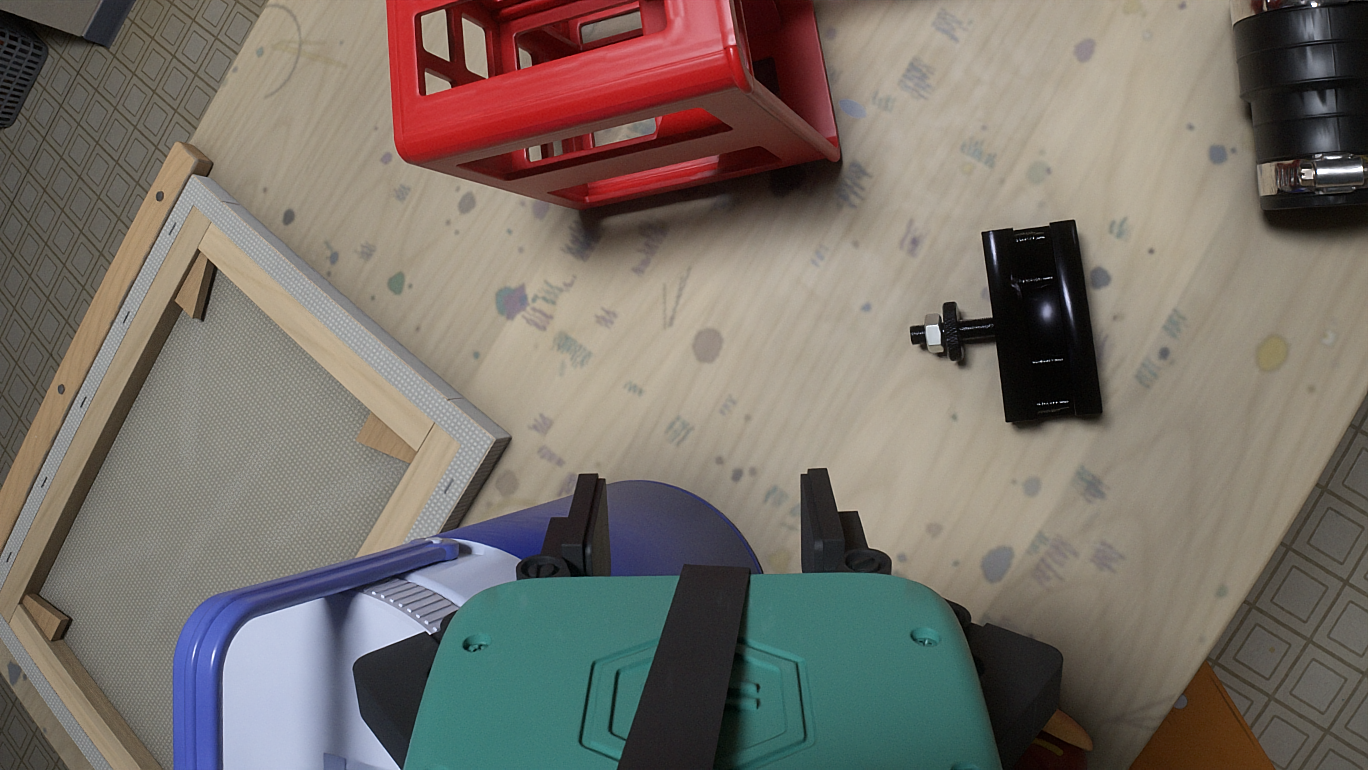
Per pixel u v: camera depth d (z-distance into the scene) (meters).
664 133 0.456
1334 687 0.930
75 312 1.780
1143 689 0.414
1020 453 0.462
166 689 0.620
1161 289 0.453
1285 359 0.424
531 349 0.574
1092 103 0.485
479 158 0.430
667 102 0.385
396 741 0.182
